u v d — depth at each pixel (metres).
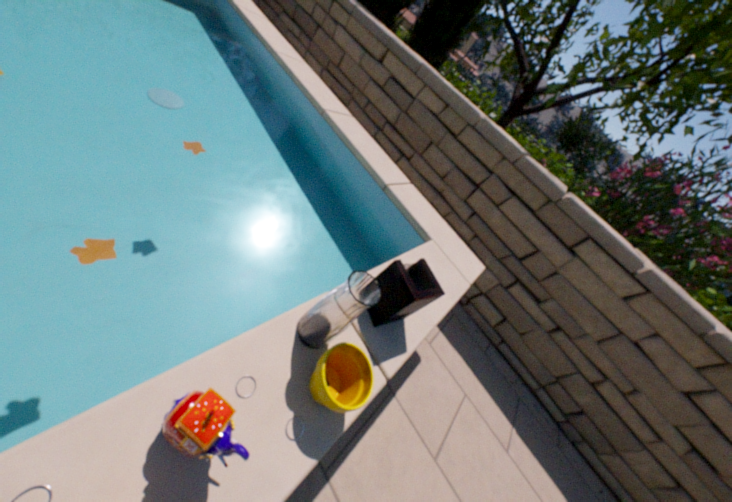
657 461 1.300
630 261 1.200
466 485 1.021
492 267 1.624
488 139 1.488
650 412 1.263
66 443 0.285
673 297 1.131
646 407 1.269
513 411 1.429
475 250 1.676
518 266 1.532
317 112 1.399
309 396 0.448
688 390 1.170
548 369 1.528
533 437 1.387
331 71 2.193
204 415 0.256
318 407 0.445
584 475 1.415
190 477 0.318
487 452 1.170
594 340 1.360
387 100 1.890
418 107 1.743
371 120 2.055
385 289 0.592
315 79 1.600
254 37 1.643
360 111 2.067
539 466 1.282
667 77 2.416
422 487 0.929
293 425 0.409
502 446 1.240
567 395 1.492
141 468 0.302
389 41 1.771
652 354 1.221
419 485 0.928
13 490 0.252
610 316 1.300
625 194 2.752
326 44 2.167
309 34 2.268
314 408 0.440
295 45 2.407
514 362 1.650
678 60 2.389
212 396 0.274
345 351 0.463
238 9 1.700
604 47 2.000
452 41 5.474
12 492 0.251
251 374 0.422
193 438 0.249
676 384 1.190
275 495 0.348
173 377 0.367
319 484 0.778
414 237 1.147
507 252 1.553
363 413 0.981
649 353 1.229
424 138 1.757
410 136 1.820
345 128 1.350
